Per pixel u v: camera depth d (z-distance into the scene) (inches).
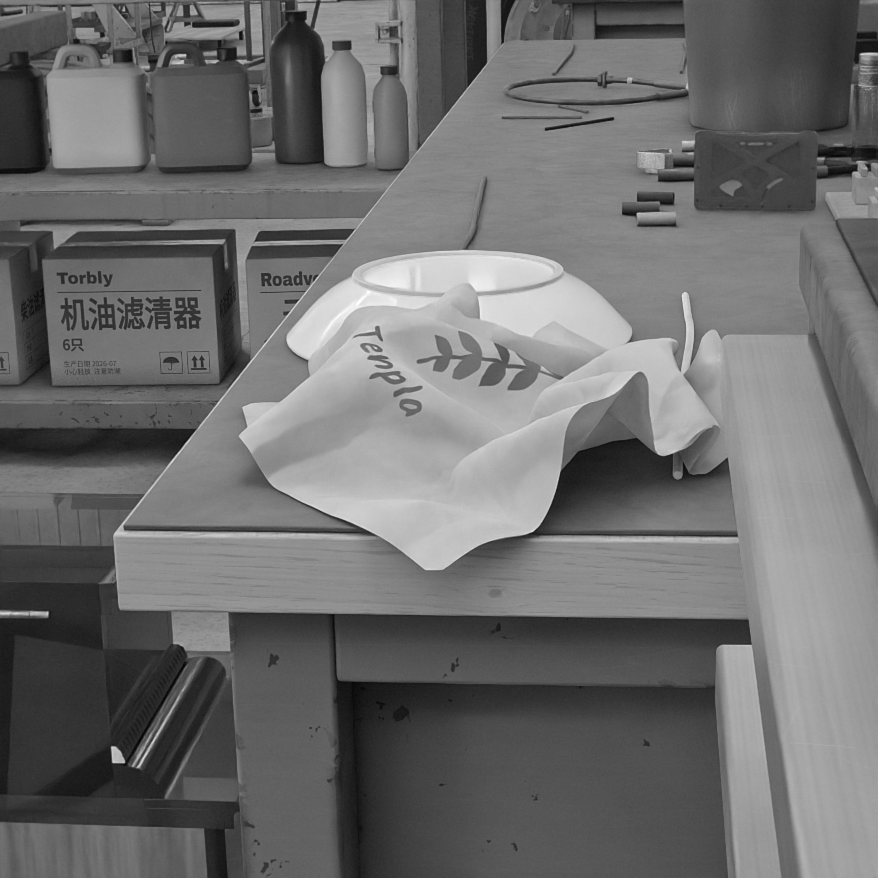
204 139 151.60
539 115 87.15
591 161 73.53
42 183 149.33
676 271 53.67
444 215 63.04
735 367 25.42
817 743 14.62
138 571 34.11
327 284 53.11
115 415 149.70
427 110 140.73
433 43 139.33
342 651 35.87
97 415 149.85
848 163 69.20
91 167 153.02
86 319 152.52
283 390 42.50
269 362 44.92
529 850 38.92
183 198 144.35
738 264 54.39
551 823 38.70
